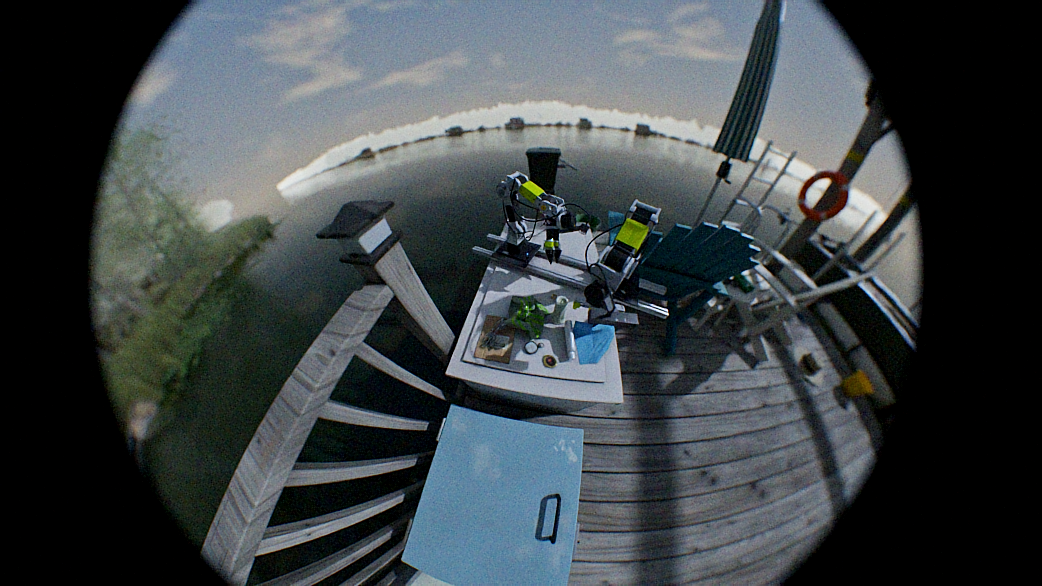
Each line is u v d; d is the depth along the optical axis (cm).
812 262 94.9
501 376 55.2
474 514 31.3
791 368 62.3
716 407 68.6
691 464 52.8
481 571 19.6
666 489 48.4
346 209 26.5
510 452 44.0
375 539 22.3
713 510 32.5
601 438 74.5
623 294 67.3
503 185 69.0
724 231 45.4
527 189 64.8
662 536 33.1
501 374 55.6
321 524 13.2
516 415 88.9
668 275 80.3
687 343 103.1
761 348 75.4
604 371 51.4
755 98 45.0
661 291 69.6
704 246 56.3
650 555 28.4
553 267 88.7
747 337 92.5
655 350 104.8
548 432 47.4
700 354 95.8
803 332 74.9
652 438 68.4
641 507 45.9
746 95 47.9
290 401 17.1
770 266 134.6
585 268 85.5
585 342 59.4
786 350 72.8
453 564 20.7
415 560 20.4
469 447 45.4
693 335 106.2
